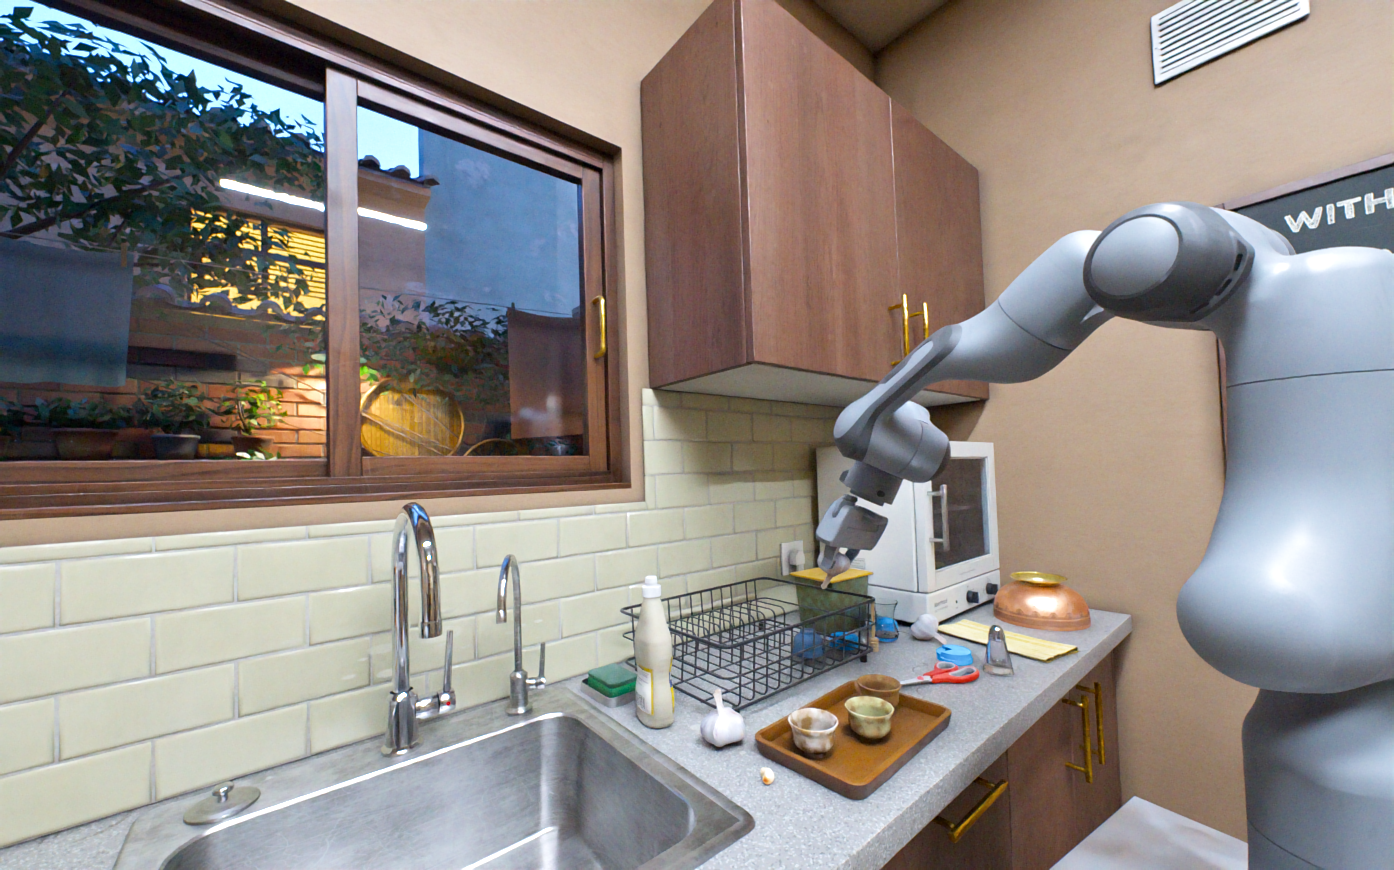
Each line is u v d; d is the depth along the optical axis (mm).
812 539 1460
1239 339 445
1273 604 374
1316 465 397
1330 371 393
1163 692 1232
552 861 742
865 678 829
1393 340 379
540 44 1012
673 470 1158
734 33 921
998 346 634
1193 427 1189
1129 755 1282
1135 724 1272
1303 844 408
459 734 776
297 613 726
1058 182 1391
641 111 1160
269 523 720
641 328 1134
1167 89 1221
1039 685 887
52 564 589
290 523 734
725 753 704
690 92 1017
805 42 1022
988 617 1289
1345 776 392
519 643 851
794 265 968
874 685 829
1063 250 573
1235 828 1141
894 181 1221
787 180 967
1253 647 380
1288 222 1060
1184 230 434
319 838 637
